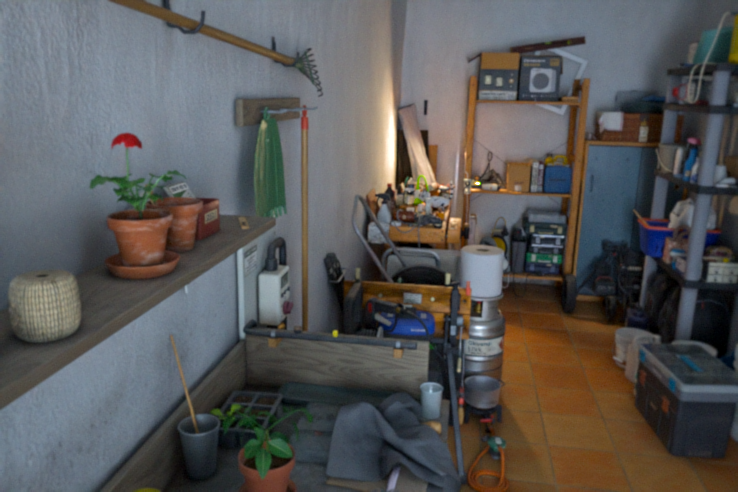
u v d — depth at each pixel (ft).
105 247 3.566
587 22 16.751
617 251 16.156
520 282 18.630
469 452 9.791
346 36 9.858
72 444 3.369
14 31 2.773
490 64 15.923
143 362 4.086
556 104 15.735
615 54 16.804
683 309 12.166
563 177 16.234
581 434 10.380
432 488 4.290
